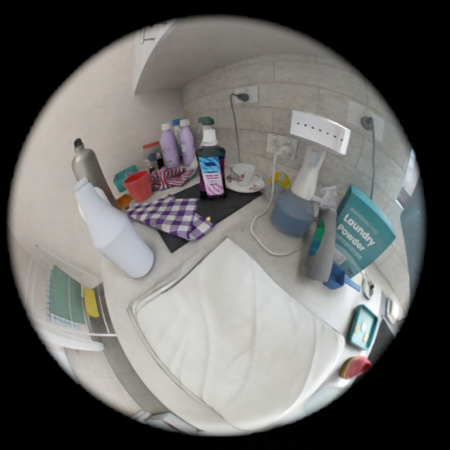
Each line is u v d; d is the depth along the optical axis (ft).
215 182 1.078
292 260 0.750
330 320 0.386
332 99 0.288
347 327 0.281
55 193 0.848
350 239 0.497
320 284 0.585
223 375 0.267
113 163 1.687
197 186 1.468
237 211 1.129
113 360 1.121
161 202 1.261
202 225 0.988
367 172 0.408
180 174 1.725
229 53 0.356
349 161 0.536
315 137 0.353
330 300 0.483
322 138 0.329
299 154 0.956
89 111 0.607
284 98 0.648
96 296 2.670
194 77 1.008
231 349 0.369
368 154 0.317
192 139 1.736
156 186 1.493
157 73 0.604
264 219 1.044
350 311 0.354
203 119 1.214
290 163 1.103
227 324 0.438
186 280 0.627
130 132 1.549
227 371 0.283
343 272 0.509
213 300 0.511
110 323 2.128
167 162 1.990
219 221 1.032
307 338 0.283
